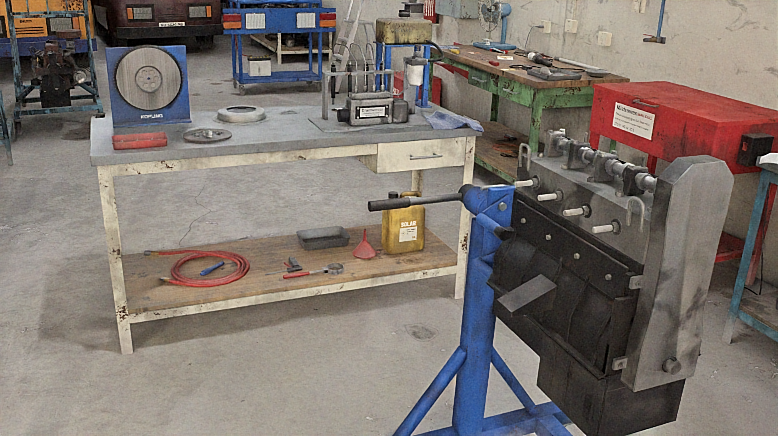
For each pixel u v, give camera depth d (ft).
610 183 4.535
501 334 9.936
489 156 16.114
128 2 30.744
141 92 9.286
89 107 19.505
